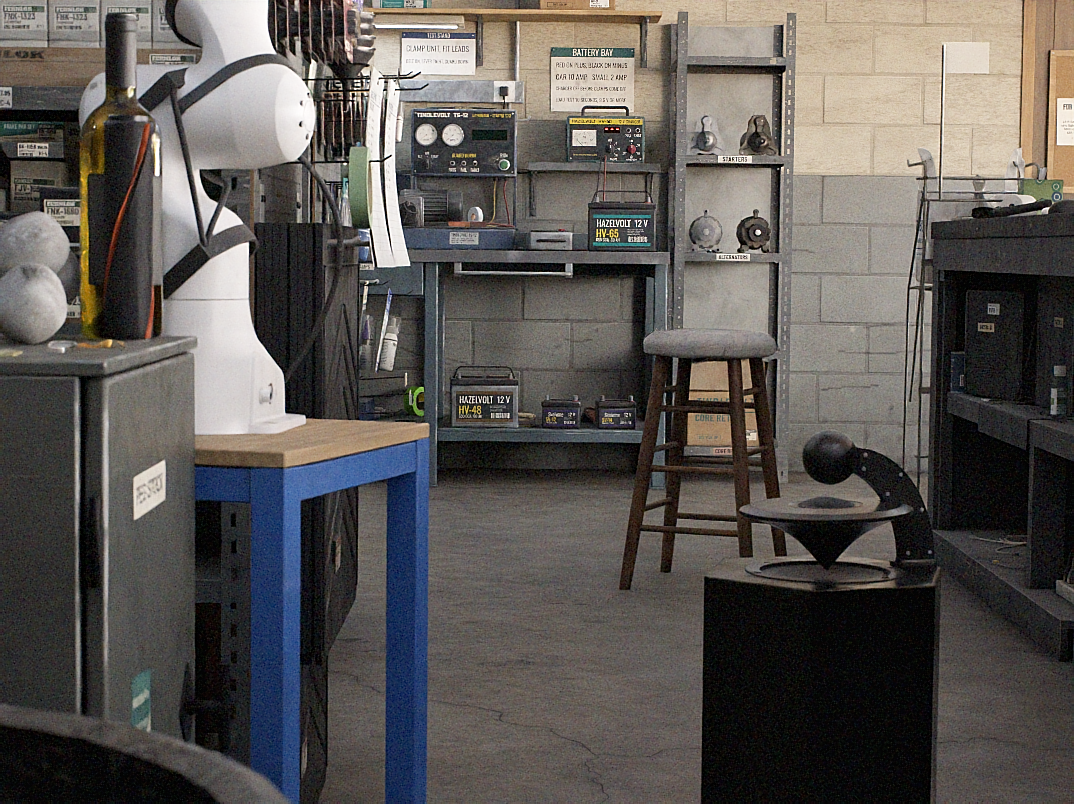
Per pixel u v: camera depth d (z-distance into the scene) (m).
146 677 1.845
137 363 1.779
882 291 8.954
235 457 2.101
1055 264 4.928
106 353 1.746
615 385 8.984
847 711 2.849
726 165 8.901
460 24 8.641
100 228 1.995
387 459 2.338
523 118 8.908
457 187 8.927
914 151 8.914
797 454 9.003
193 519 2.096
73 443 1.654
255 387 2.292
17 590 1.662
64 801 0.940
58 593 1.662
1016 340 5.923
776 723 2.871
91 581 1.662
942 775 3.789
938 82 8.894
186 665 2.059
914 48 8.885
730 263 8.932
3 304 1.862
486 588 5.817
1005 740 4.067
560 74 8.886
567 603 5.585
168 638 1.958
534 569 6.172
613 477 8.690
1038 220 5.073
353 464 2.249
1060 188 6.295
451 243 8.313
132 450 1.771
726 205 8.916
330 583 3.104
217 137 2.247
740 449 5.717
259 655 2.107
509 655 4.863
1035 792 3.676
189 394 2.063
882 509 2.926
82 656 1.783
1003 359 5.989
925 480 8.704
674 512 6.099
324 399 2.976
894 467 3.006
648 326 8.895
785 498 3.066
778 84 8.880
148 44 2.972
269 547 2.096
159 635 1.910
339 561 3.210
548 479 8.587
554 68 8.885
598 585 5.890
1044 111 8.900
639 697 4.421
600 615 5.408
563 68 8.885
